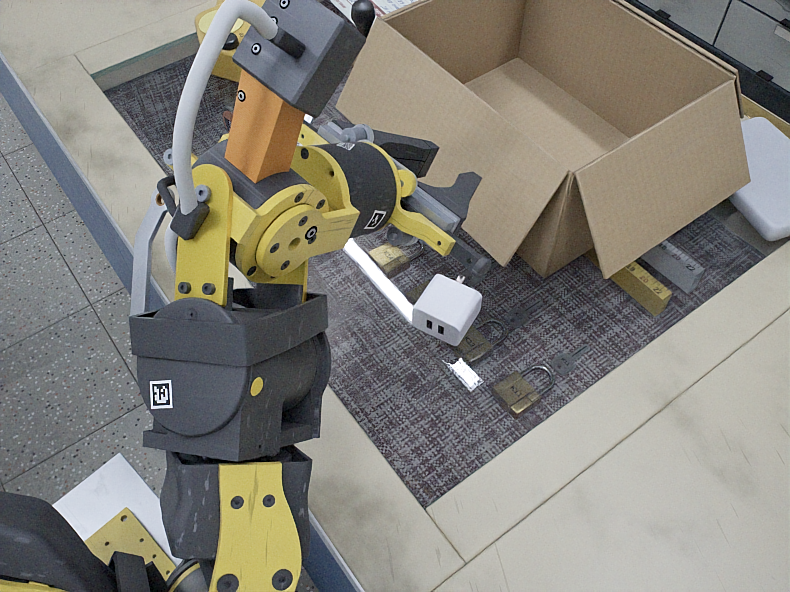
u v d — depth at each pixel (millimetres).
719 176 636
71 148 774
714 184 635
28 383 1658
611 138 761
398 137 501
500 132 591
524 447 566
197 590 354
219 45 271
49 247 1897
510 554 518
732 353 616
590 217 573
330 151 392
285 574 334
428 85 638
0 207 1984
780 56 2006
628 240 598
